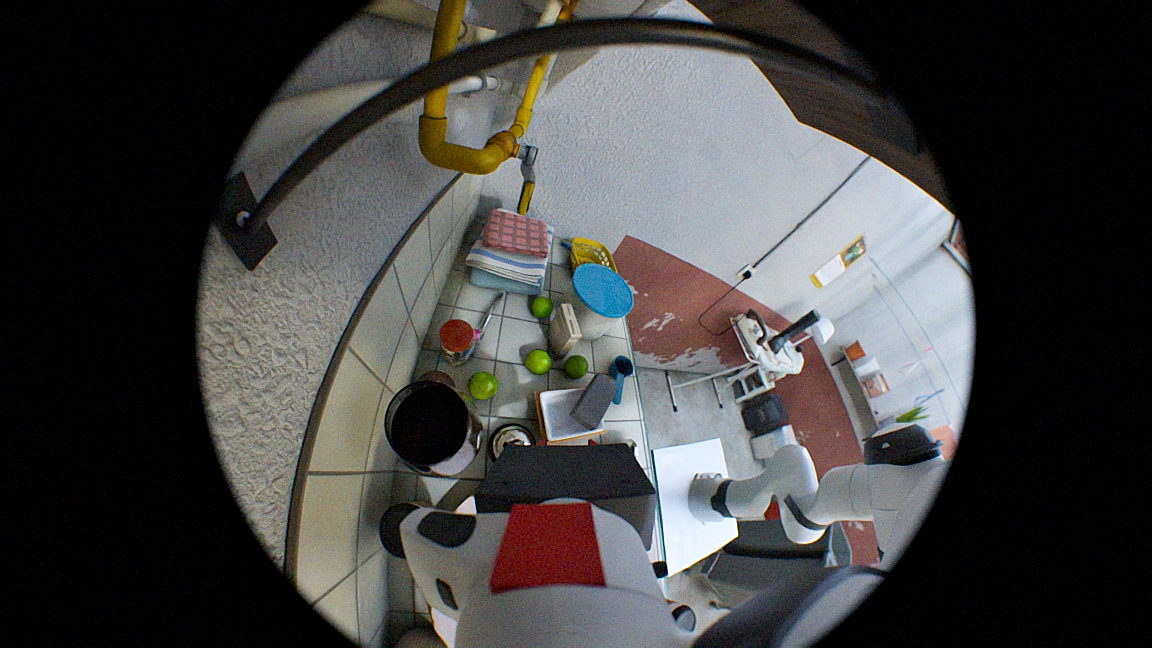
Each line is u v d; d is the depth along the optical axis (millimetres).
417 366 346
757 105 363
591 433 387
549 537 69
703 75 328
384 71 80
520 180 561
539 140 473
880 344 1052
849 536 812
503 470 146
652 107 409
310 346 104
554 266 644
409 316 284
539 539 68
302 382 96
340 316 138
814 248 777
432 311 399
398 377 266
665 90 371
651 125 449
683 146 492
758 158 491
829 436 1308
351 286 148
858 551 684
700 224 715
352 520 122
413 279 273
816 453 1369
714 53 279
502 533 73
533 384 430
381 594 125
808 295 1097
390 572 160
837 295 1108
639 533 117
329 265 113
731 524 580
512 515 81
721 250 816
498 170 527
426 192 252
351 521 120
